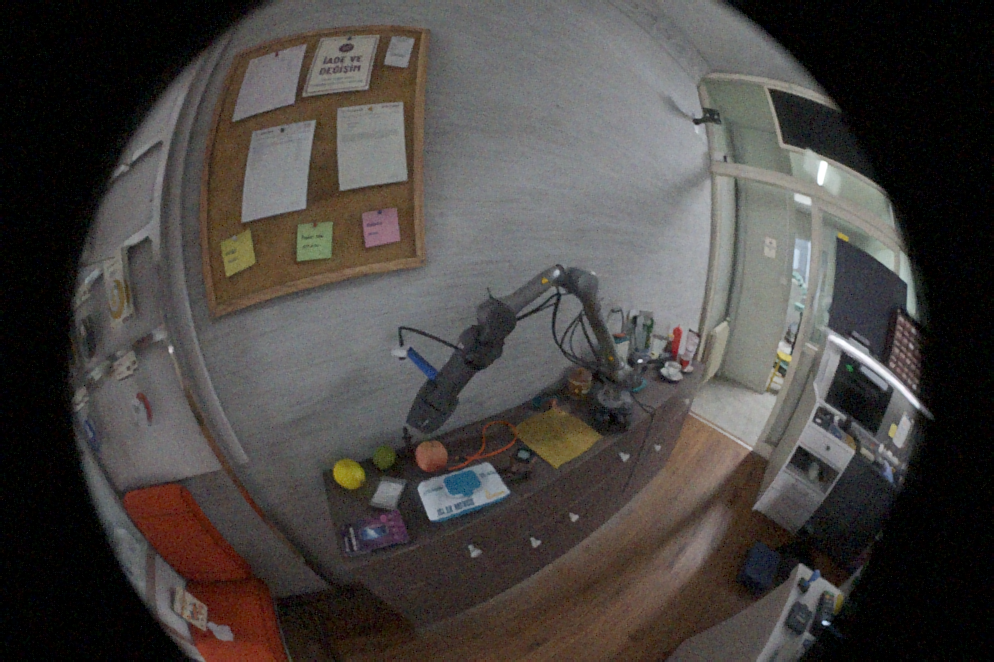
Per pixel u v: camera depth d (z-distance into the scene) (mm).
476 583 727
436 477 612
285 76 219
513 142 600
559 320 928
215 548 371
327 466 657
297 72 230
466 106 494
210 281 339
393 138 445
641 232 1020
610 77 626
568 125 652
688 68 781
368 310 591
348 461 611
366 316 594
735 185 1762
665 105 832
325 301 528
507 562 762
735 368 2483
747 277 2098
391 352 659
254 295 416
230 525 492
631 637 647
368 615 778
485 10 319
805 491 701
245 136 254
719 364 2363
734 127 1341
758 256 1893
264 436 527
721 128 1309
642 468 1144
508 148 602
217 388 421
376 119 404
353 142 405
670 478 1482
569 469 688
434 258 630
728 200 1669
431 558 537
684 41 514
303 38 165
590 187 790
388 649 635
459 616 842
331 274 502
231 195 302
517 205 687
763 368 2136
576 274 611
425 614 673
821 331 2375
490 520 589
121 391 182
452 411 620
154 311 246
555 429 837
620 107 712
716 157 1193
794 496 772
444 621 813
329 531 724
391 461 671
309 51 207
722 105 1131
